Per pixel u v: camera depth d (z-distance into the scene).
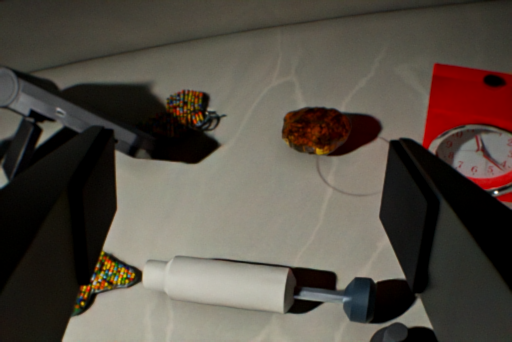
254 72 0.624
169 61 0.638
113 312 0.492
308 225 0.527
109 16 0.607
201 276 0.469
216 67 0.630
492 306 0.087
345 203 0.537
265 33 0.655
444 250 0.107
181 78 0.624
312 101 0.600
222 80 0.620
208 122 0.591
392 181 0.134
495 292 0.086
